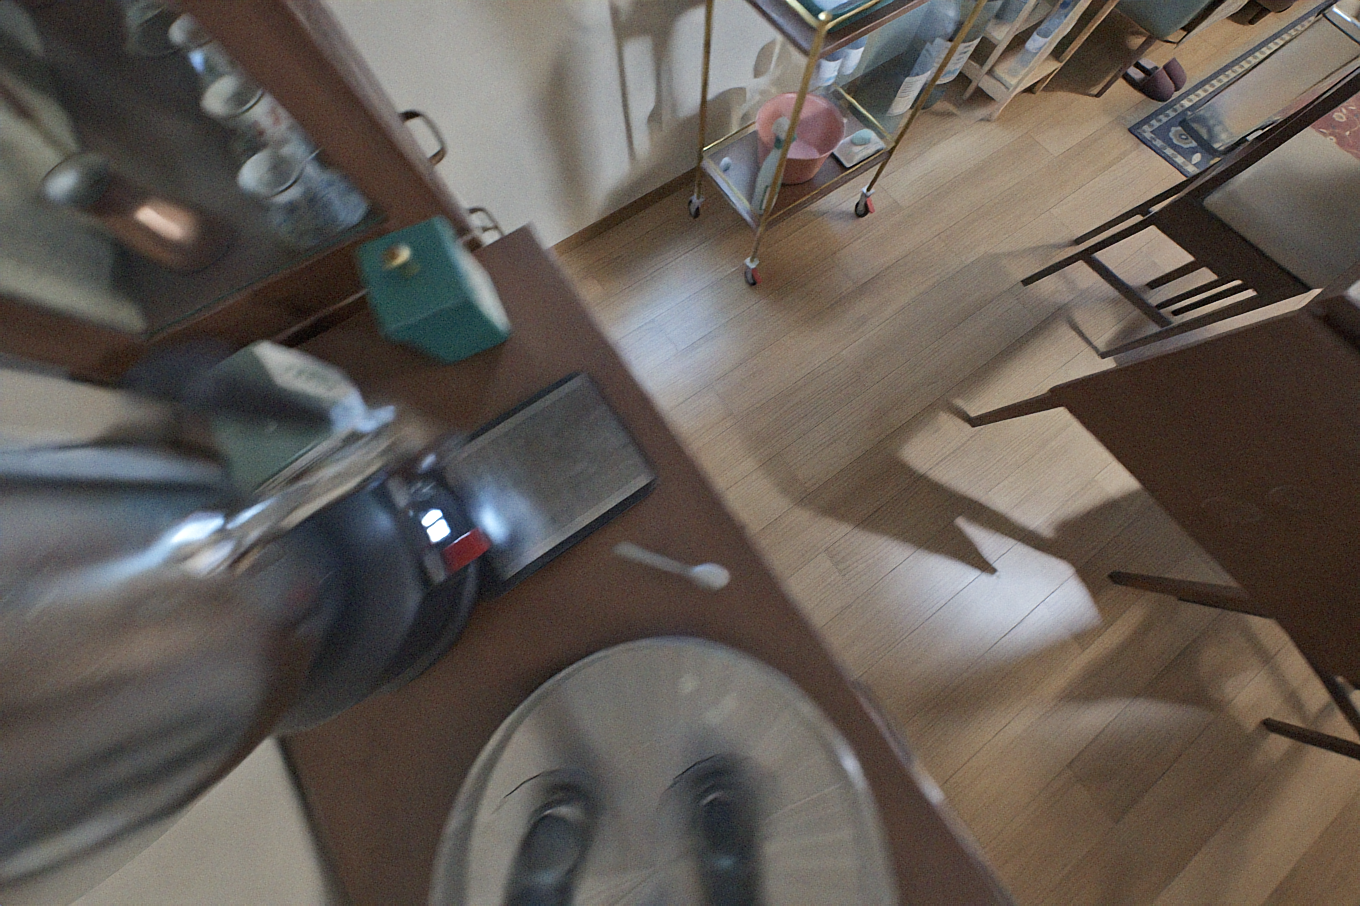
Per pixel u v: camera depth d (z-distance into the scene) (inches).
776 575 12.15
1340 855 37.48
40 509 4.23
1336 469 22.20
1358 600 24.60
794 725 10.99
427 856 10.35
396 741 11.01
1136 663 41.66
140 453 12.67
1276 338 21.30
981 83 59.21
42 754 3.67
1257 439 24.29
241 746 5.63
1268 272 35.24
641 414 13.48
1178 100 61.94
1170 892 36.74
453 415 13.46
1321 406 21.33
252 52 8.65
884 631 42.42
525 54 32.51
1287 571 26.84
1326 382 20.71
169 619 4.68
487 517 11.98
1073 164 58.81
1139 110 61.50
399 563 9.19
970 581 43.74
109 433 12.25
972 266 54.22
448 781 10.77
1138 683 41.18
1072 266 54.24
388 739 11.02
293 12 8.57
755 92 50.62
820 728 10.43
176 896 8.32
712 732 10.94
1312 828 38.01
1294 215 33.69
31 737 3.61
